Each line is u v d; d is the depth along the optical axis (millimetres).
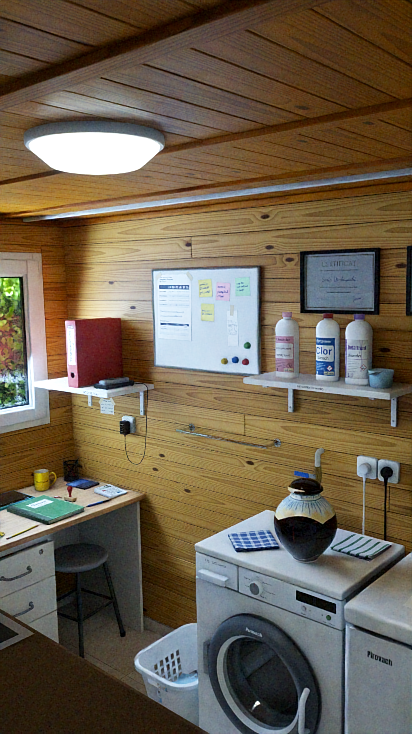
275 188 2261
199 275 2860
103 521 3450
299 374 2563
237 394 2814
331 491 2559
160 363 3081
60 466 3560
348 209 2374
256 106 1218
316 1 726
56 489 3350
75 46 890
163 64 971
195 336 2917
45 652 191
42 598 2847
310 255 2491
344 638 2000
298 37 873
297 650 2091
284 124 1357
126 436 3319
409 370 2292
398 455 2357
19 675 180
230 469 2888
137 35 854
